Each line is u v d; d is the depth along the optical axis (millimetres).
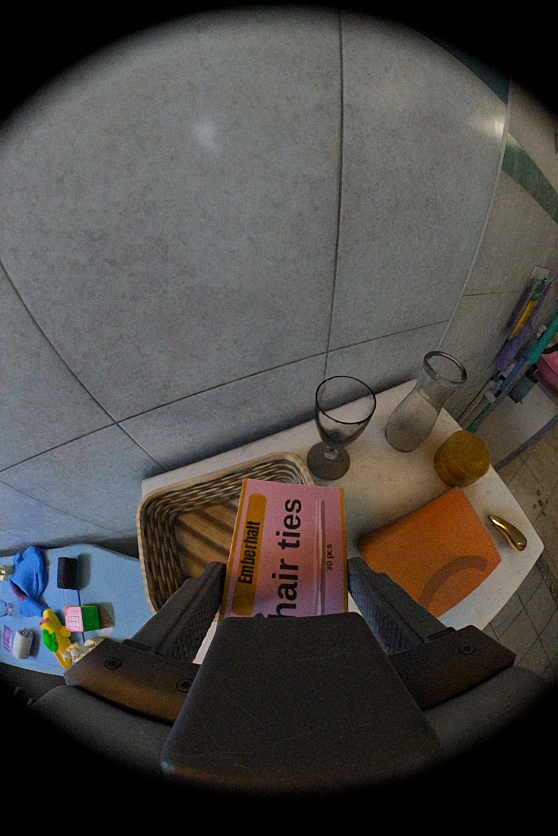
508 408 976
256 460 268
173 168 100
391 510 282
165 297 172
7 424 159
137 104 54
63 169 63
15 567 317
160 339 198
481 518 249
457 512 235
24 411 165
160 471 353
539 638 420
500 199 188
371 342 325
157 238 134
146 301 166
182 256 153
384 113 95
